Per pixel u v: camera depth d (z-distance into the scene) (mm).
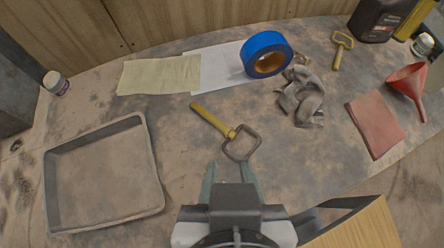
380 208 468
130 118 423
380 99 452
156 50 567
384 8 406
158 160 424
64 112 493
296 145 424
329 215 1112
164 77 516
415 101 420
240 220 97
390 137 408
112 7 407
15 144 1429
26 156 1370
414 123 426
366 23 490
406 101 458
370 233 440
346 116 448
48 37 392
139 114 418
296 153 416
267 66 484
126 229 359
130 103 490
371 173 382
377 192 1136
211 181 190
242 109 468
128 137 447
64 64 499
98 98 505
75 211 371
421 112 413
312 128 436
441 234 882
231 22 583
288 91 431
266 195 383
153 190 393
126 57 565
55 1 319
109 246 342
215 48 556
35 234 1068
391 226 437
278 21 605
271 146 426
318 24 600
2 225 1063
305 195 377
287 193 381
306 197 375
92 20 415
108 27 456
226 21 574
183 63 521
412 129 419
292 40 564
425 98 460
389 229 435
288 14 600
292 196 378
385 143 402
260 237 90
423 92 471
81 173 411
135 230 359
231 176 403
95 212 371
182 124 458
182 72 518
